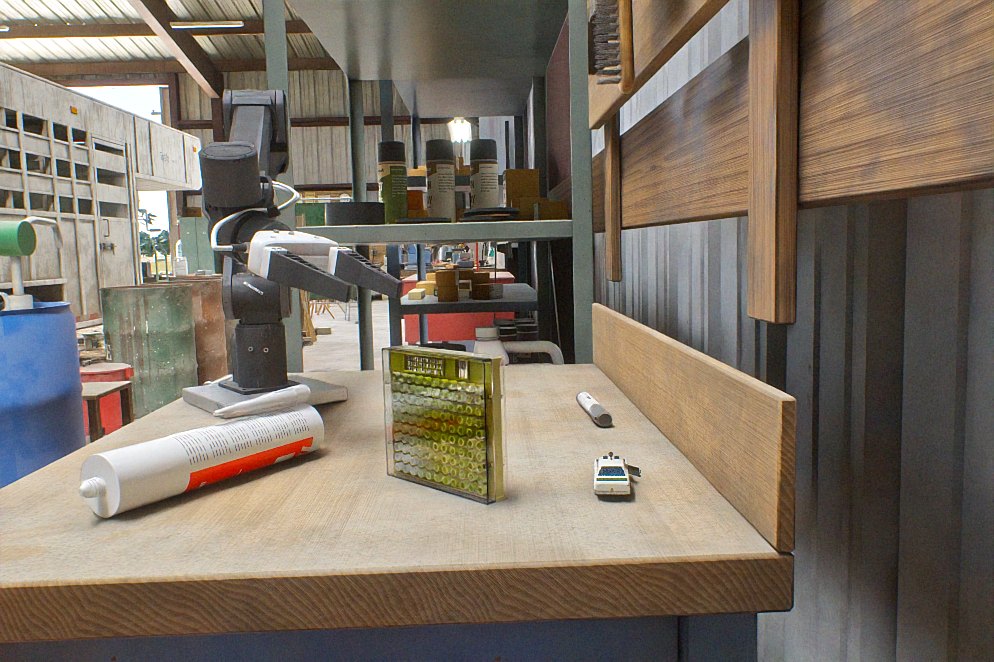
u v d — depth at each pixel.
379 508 0.622
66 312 2.741
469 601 0.508
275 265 0.762
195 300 5.915
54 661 0.543
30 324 2.565
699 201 0.784
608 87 1.094
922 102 0.388
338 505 0.632
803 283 1.039
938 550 0.745
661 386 0.831
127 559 0.531
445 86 2.682
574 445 0.800
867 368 0.876
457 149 17.454
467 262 5.929
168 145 9.658
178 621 0.504
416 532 0.567
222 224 0.827
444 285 2.373
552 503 0.623
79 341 9.706
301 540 0.558
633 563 0.509
